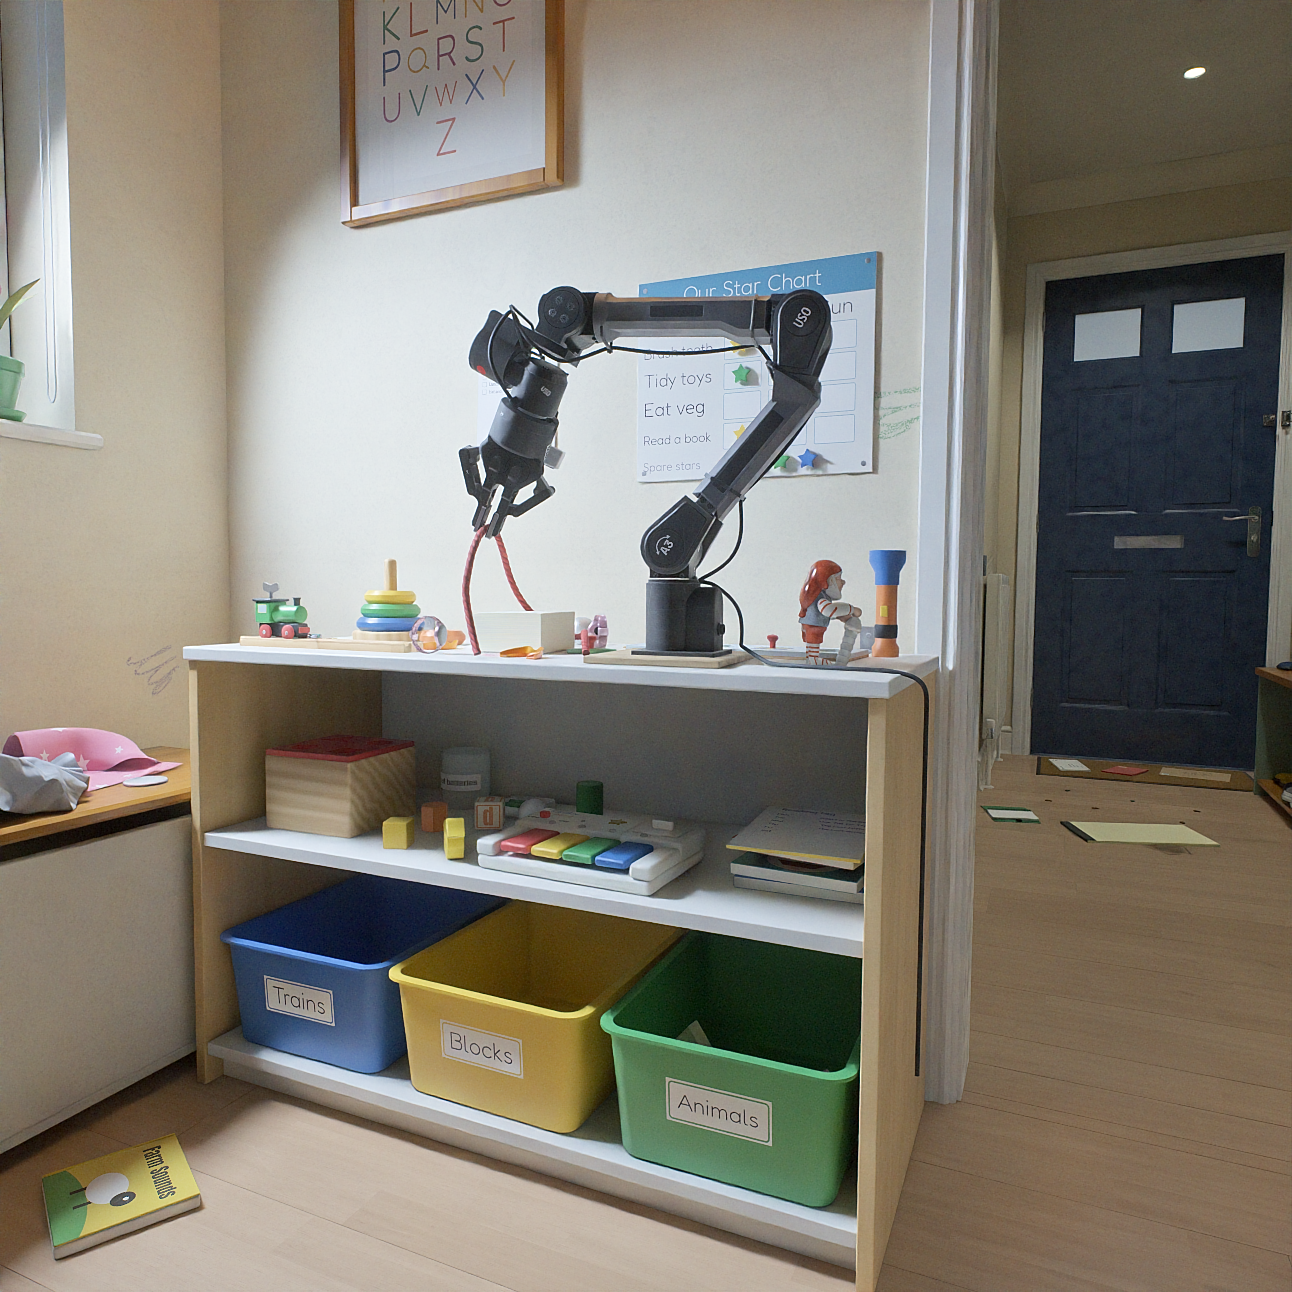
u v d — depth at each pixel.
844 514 1.287
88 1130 1.178
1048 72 2.958
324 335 1.656
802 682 0.900
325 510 1.675
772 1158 0.961
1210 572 3.652
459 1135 1.146
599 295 1.048
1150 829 2.693
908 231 1.233
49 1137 1.162
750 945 1.296
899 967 1.001
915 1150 1.150
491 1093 1.111
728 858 1.170
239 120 1.714
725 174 1.334
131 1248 0.969
